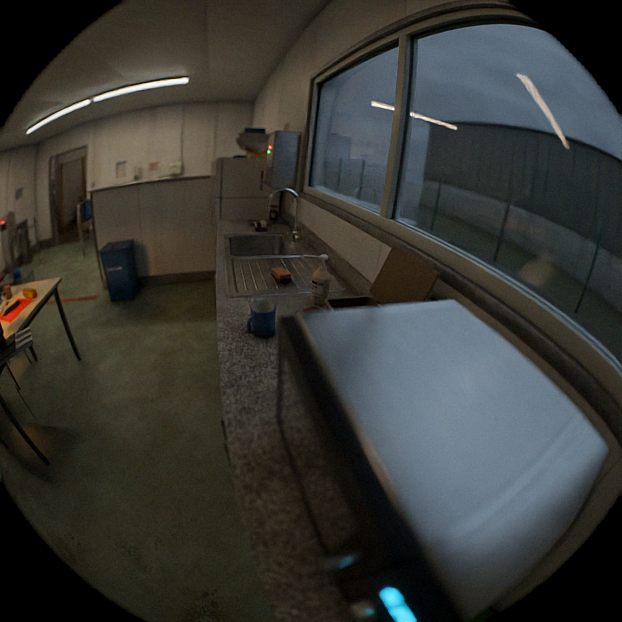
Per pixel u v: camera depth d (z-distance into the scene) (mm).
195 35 1364
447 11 362
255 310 872
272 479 454
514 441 232
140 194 2455
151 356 1934
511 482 185
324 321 431
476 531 145
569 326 372
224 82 3093
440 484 198
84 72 1131
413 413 278
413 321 456
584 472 155
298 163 1909
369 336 405
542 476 178
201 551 796
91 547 516
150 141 4197
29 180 2933
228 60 2193
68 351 1738
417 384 320
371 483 205
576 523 181
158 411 1498
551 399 285
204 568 714
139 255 2780
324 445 263
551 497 149
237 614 505
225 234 1846
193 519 945
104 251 2246
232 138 4791
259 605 583
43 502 539
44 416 1100
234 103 4396
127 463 1109
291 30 1508
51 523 443
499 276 560
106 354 1838
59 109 1749
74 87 1355
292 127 2003
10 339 690
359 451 236
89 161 3793
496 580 86
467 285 626
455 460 220
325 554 300
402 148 875
